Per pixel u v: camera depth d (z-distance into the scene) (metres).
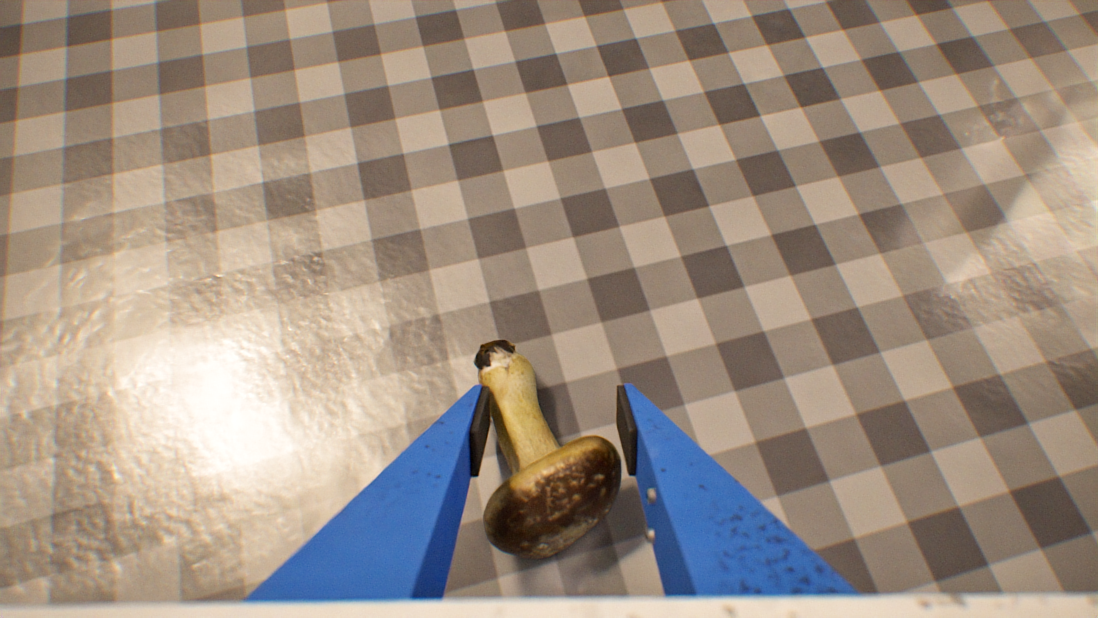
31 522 0.189
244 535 0.189
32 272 0.222
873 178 0.245
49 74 0.257
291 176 0.240
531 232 0.232
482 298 0.221
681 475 0.133
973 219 0.238
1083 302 0.225
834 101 0.259
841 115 0.257
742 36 0.273
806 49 0.270
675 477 0.132
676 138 0.250
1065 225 0.238
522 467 0.179
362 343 0.214
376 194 0.237
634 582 0.186
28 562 0.185
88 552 0.186
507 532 0.167
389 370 0.210
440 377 0.210
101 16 0.270
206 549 0.187
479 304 0.220
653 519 0.136
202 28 0.268
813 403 0.209
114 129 0.247
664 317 0.220
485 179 0.241
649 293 0.223
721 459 0.201
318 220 0.232
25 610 0.065
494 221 0.234
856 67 0.267
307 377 0.209
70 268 0.223
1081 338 0.220
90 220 0.230
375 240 0.230
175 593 0.182
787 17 0.278
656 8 0.278
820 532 0.193
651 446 0.147
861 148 0.250
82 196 0.234
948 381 0.213
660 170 0.244
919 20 0.278
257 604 0.065
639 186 0.241
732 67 0.266
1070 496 0.198
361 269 0.225
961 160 0.249
